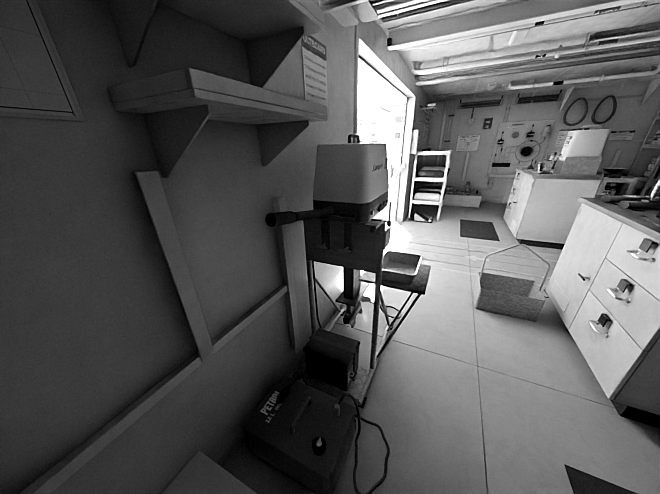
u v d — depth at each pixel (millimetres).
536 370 1443
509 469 1011
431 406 1263
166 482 809
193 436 879
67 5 447
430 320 1879
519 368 1459
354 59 1440
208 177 762
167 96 448
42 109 438
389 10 1472
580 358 1513
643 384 1096
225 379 978
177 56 626
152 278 661
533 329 1758
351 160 984
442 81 3242
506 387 1348
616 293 1259
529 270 2562
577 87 4219
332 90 1359
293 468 948
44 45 428
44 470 526
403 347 1636
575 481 965
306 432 1002
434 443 1106
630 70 3261
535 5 1539
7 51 396
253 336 1093
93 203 526
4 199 420
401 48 2012
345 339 1351
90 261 537
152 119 570
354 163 983
